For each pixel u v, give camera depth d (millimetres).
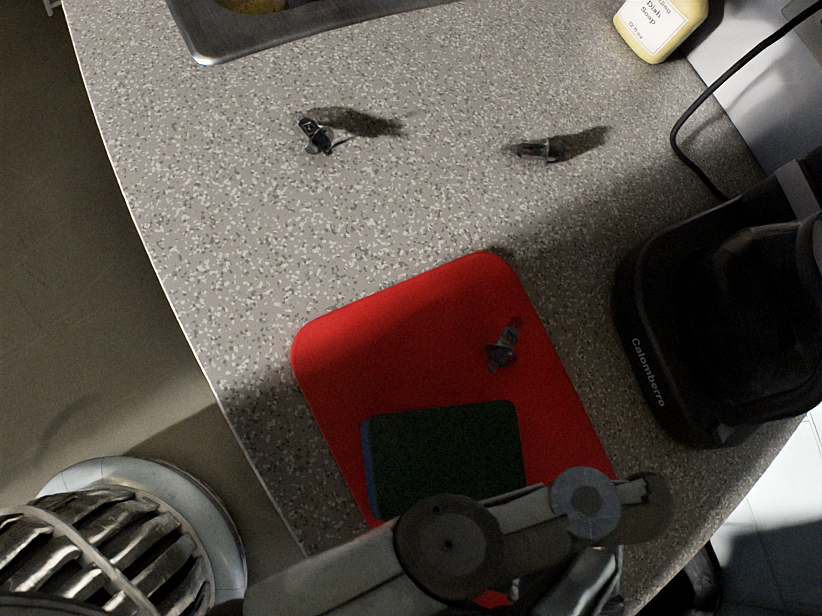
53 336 1110
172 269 338
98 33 365
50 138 1215
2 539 381
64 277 1149
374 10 431
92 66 357
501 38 465
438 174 406
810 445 615
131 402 1128
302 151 382
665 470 393
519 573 109
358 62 416
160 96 365
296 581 93
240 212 359
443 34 448
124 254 1204
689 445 390
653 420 401
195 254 344
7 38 1241
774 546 739
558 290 407
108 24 369
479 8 470
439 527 104
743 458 419
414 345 363
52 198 1183
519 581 175
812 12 292
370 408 345
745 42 460
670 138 469
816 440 602
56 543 439
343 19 420
